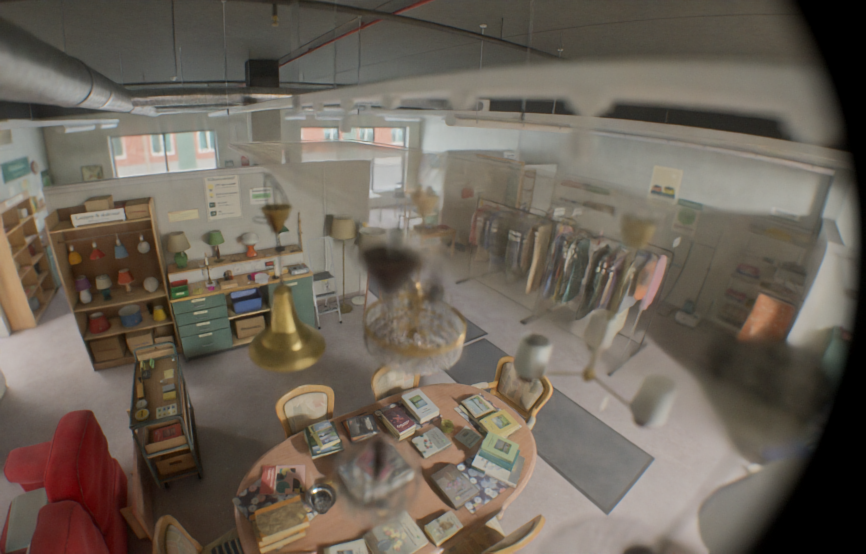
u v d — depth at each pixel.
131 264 3.826
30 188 5.382
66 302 4.995
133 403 2.277
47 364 3.594
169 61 3.613
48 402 3.051
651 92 0.446
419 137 10.790
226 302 4.366
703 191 4.491
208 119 7.768
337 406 3.426
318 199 4.762
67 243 3.396
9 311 4.024
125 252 3.544
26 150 5.300
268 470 1.943
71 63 1.158
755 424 0.158
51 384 3.300
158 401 2.327
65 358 3.746
